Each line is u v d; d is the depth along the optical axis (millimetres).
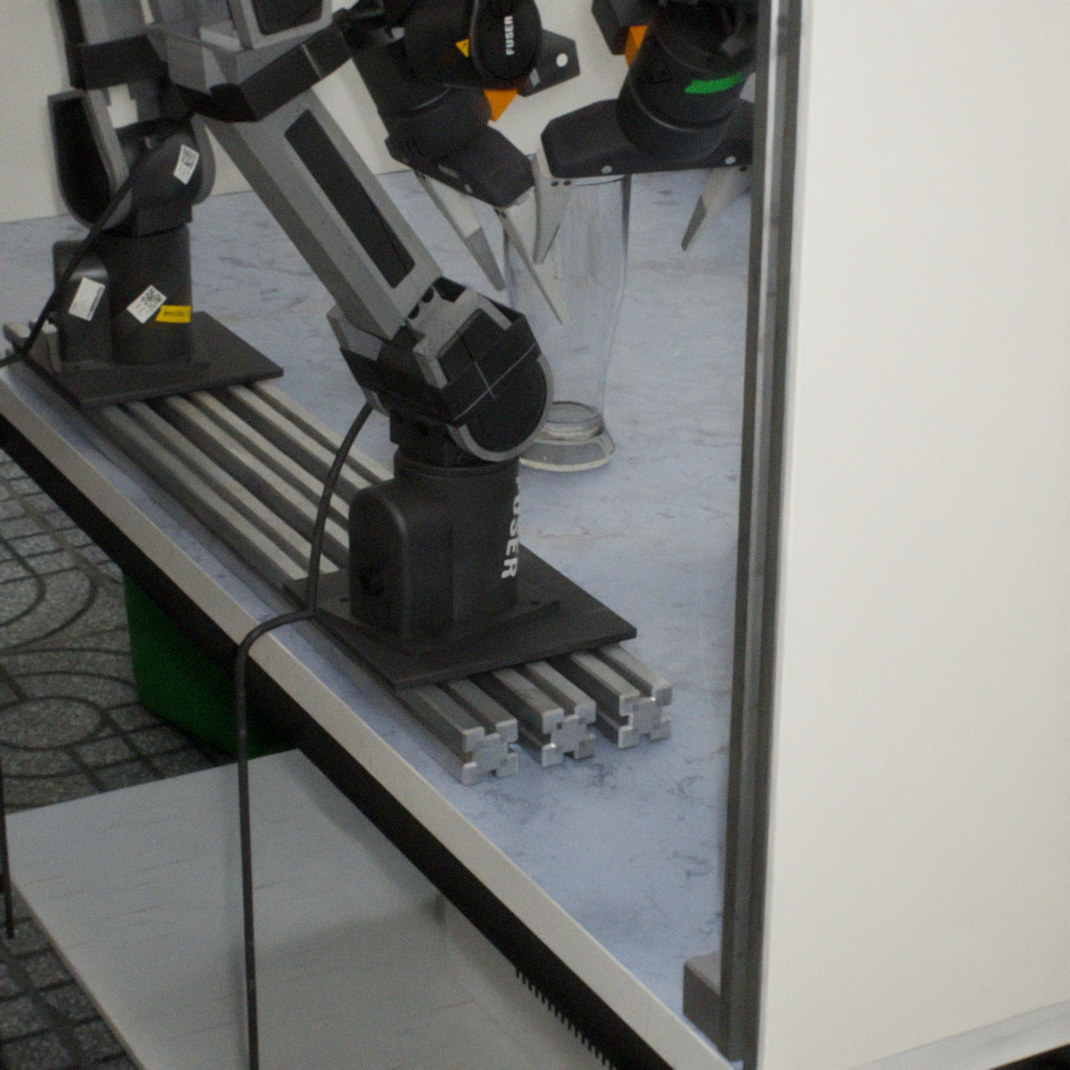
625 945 1170
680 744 1346
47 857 2302
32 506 3655
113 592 3392
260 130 1215
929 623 1020
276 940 2180
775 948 1040
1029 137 963
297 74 1200
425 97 1540
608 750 1340
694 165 1484
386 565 1355
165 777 2936
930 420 986
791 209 935
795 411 956
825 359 953
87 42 1695
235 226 2190
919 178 946
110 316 1745
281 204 1257
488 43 1477
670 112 1417
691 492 1660
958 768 1053
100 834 2340
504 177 1548
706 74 1386
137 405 1707
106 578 3433
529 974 1267
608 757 1333
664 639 1461
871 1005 1076
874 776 1034
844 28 909
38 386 1810
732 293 2034
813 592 988
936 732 1041
